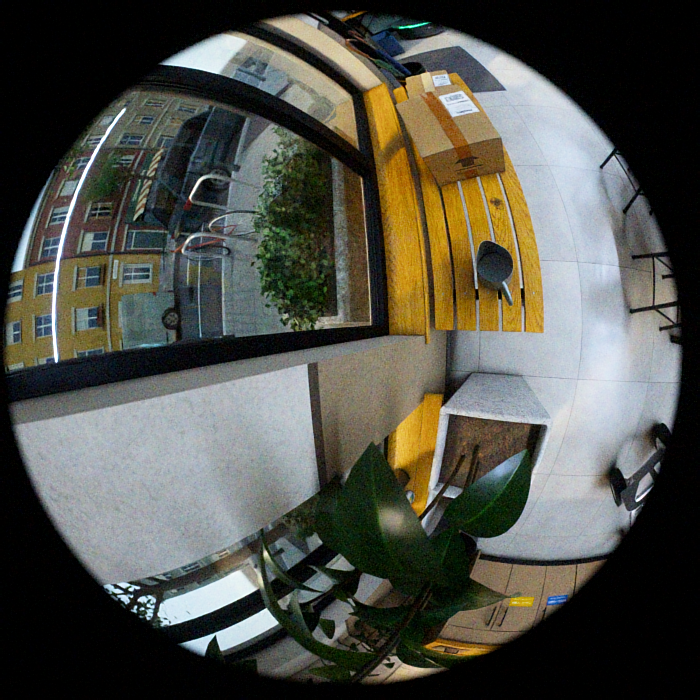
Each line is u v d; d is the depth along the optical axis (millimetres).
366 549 180
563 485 653
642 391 319
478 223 577
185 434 185
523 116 437
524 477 200
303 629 114
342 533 199
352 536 192
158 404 163
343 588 221
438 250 692
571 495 593
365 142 704
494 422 531
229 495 219
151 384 206
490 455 538
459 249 643
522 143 554
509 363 920
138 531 108
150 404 156
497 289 574
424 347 749
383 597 968
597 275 514
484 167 463
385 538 170
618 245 360
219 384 220
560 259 652
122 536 87
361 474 218
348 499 211
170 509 152
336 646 482
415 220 695
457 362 1109
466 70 440
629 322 395
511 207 485
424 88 416
